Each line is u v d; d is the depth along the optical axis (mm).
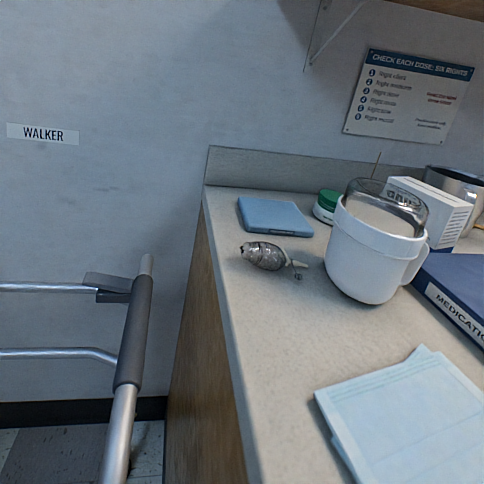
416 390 235
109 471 230
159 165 589
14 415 754
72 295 663
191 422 433
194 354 478
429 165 606
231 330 279
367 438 198
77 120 540
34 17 478
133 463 728
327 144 624
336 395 223
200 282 506
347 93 592
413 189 460
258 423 206
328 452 196
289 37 542
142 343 326
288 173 610
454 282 351
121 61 517
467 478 185
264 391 227
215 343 348
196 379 436
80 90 524
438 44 584
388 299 324
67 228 608
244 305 307
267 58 549
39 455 716
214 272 386
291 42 545
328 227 500
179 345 690
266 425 205
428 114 625
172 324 730
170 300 705
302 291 340
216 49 531
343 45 560
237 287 330
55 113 531
